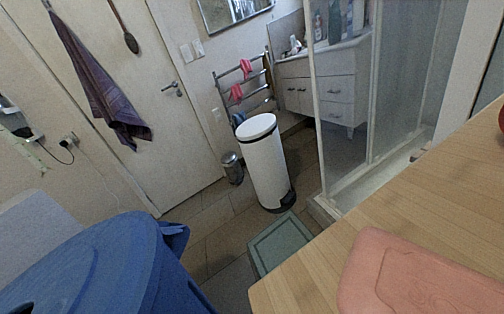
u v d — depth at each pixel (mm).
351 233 133
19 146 1135
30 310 442
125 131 1305
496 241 99
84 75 1076
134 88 1265
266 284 129
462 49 262
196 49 1316
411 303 75
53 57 1057
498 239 99
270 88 1669
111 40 1129
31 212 621
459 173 137
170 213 1672
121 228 398
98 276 298
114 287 264
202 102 1476
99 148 1299
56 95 1118
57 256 394
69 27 1039
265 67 1490
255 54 1504
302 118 1944
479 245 100
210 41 1340
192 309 433
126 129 1263
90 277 301
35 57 1019
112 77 1196
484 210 112
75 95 1156
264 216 1175
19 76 1029
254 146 941
